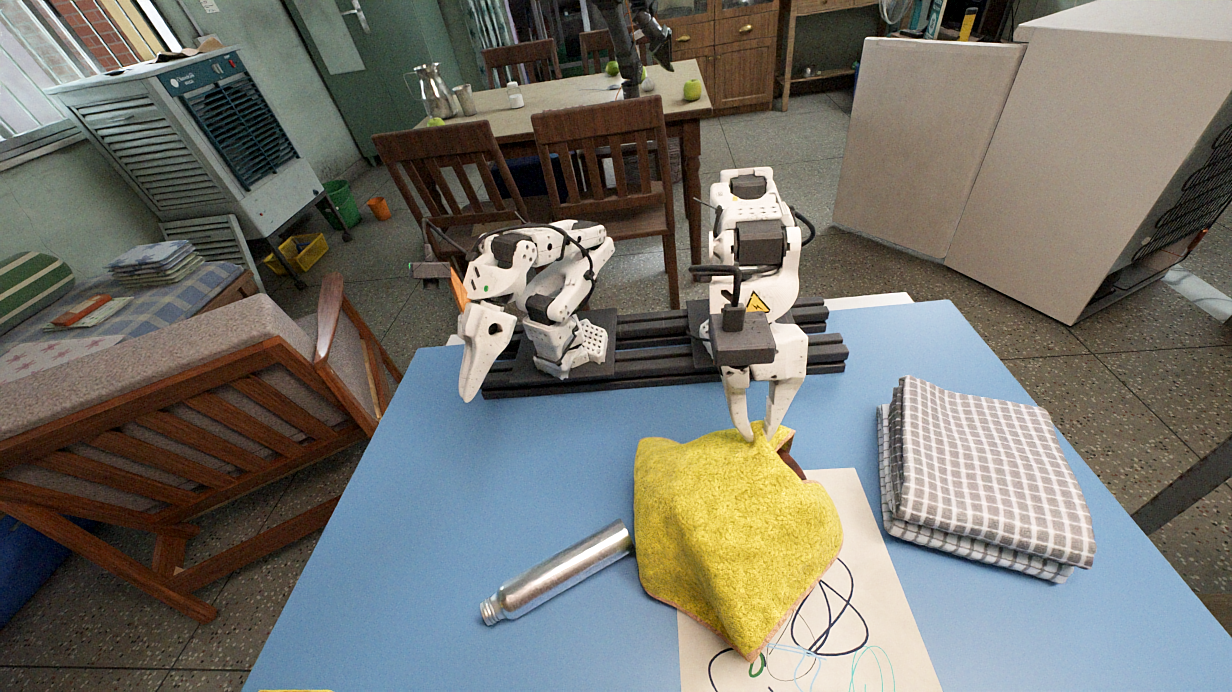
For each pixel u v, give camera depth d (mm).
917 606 414
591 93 1902
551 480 564
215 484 1187
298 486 1556
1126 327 1559
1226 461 513
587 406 645
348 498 587
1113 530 437
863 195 2055
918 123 1736
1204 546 1060
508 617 437
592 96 1865
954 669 378
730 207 359
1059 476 414
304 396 1133
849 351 599
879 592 426
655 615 438
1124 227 1356
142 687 1157
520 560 496
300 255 2664
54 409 843
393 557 519
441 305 2252
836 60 3717
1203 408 1307
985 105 1545
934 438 457
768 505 349
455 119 1901
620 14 1451
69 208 2007
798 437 560
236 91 2372
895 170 1889
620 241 2467
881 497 486
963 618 403
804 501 344
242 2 2923
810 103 3654
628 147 2254
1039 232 1560
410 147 1402
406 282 2465
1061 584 411
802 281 1992
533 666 422
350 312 1617
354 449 1643
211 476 1157
